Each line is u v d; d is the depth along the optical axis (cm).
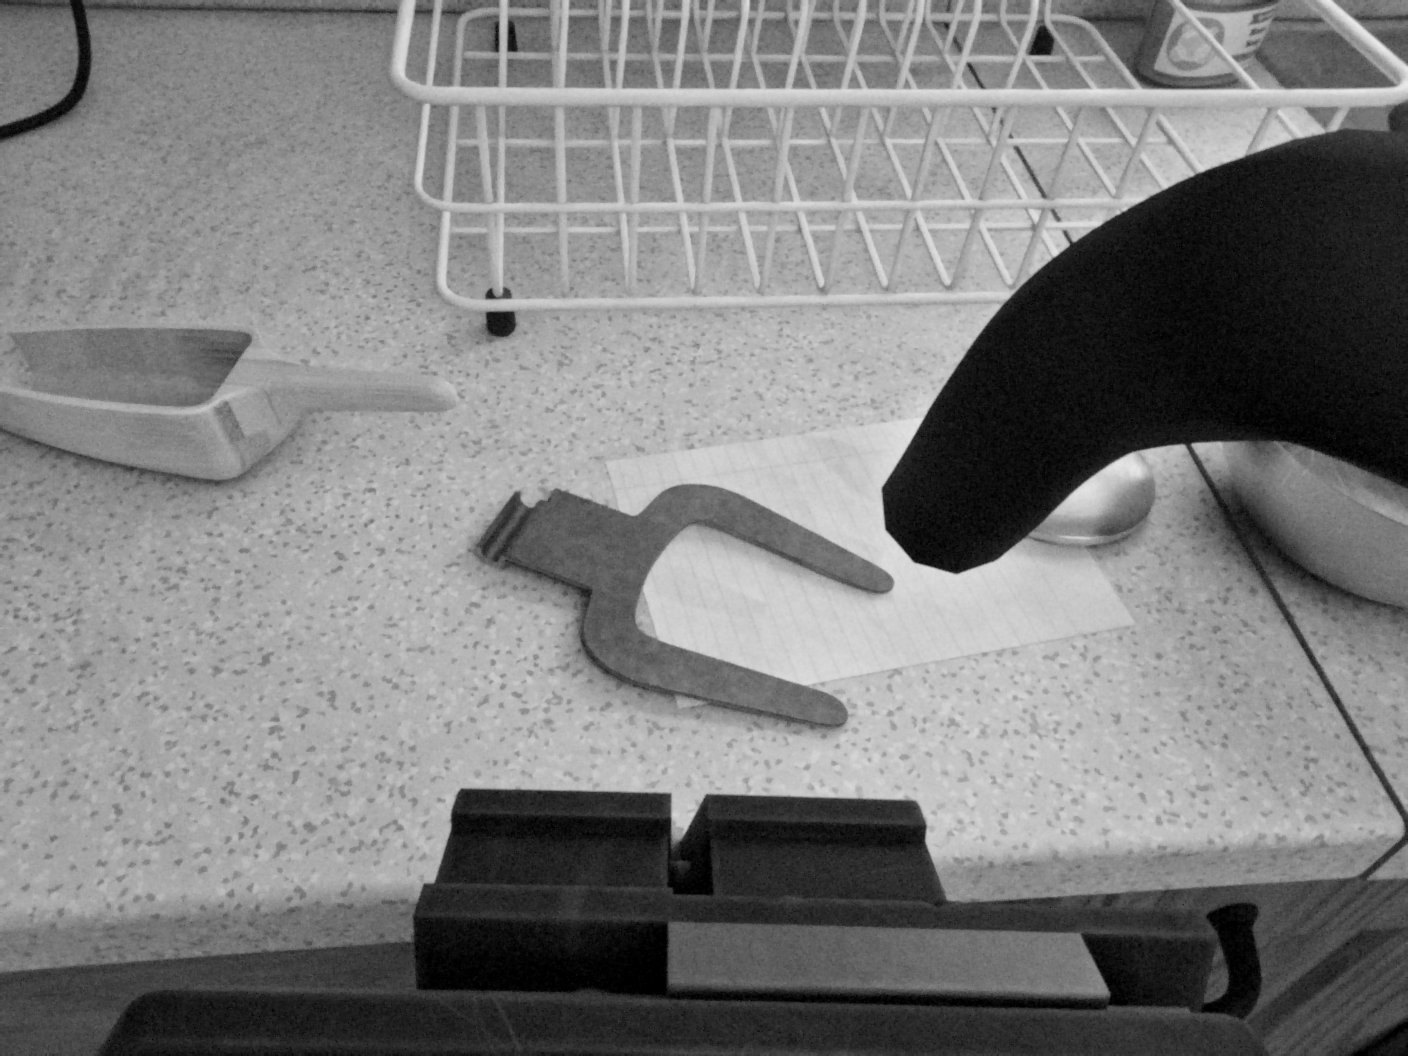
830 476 47.0
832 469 47.3
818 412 49.7
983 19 73.5
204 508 43.9
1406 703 40.7
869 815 12.9
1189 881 38.4
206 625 40.1
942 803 36.9
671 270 56.5
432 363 50.6
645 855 12.4
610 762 37.2
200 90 66.2
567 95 42.5
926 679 40.2
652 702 38.9
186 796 35.6
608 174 62.4
